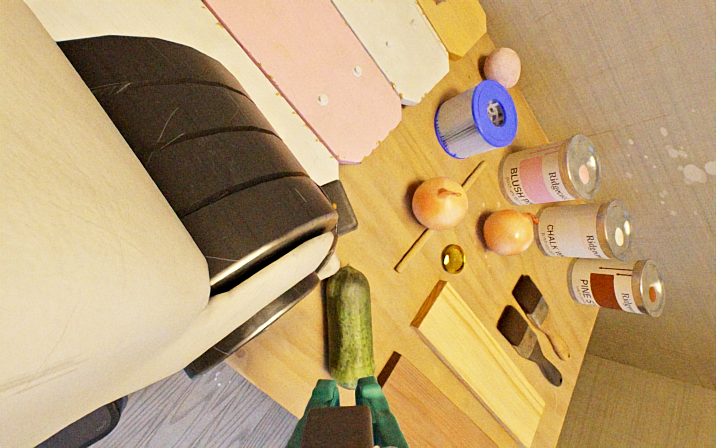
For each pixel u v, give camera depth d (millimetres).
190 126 54
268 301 59
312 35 359
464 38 499
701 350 833
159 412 929
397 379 395
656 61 479
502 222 480
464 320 465
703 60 449
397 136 455
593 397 1076
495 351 493
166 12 285
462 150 483
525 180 522
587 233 527
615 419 1000
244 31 319
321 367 365
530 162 515
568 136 639
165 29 283
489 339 489
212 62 70
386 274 424
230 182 53
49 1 245
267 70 328
